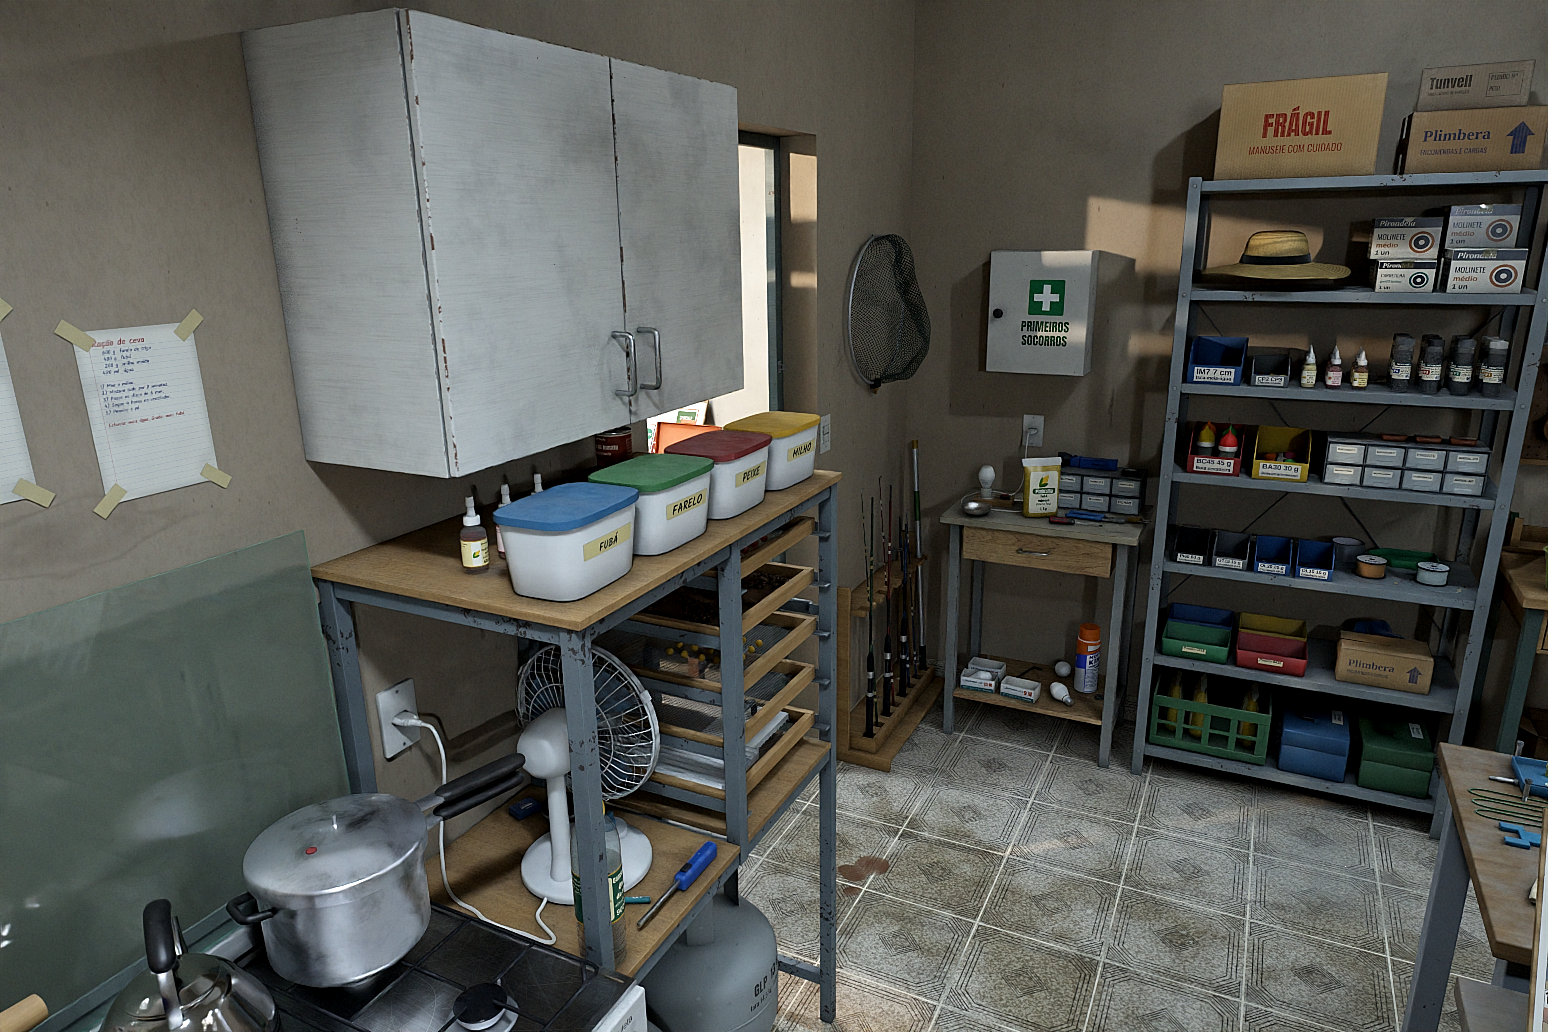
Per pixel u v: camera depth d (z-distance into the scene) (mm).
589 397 1562
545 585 1317
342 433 1404
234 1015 1110
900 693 3789
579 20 1891
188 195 1259
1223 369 2967
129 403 1221
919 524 3862
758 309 4046
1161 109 3202
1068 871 2904
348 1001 1308
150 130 1209
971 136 3491
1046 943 2615
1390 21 2878
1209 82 3123
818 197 2934
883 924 2695
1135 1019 2360
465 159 1272
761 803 1920
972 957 2568
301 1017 1231
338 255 1316
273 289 1380
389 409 1349
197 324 1287
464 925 1393
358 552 1546
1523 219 2848
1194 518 3486
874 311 3447
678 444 1719
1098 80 3263
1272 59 3032
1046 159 3399
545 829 1848
